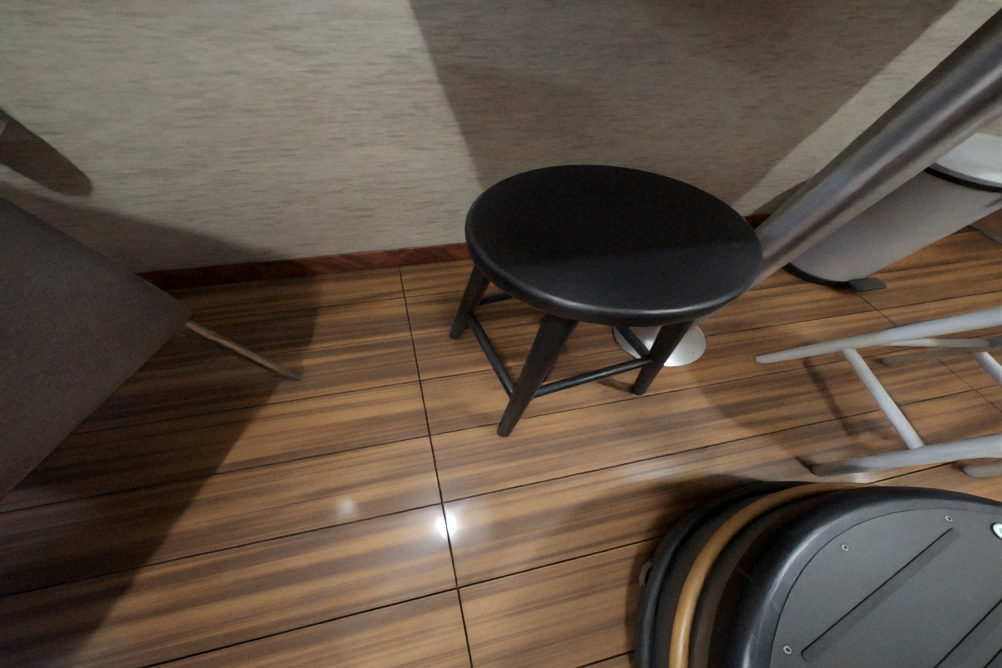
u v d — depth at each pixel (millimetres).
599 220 324
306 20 400
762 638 281
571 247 297
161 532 509
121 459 566
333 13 399
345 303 786
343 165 582
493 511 546
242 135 506
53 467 554
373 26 417
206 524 517
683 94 578
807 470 609
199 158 525
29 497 527
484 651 448
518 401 469
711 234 316
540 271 275
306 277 829
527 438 619
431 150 587
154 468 560
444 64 469
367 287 819
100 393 331
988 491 602
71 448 572
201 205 602
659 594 416
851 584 305
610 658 451
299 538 512
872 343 552
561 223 317
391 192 654
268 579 482
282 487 552
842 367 746
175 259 709
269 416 621
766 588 303
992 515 346
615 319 260
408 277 845
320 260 788
